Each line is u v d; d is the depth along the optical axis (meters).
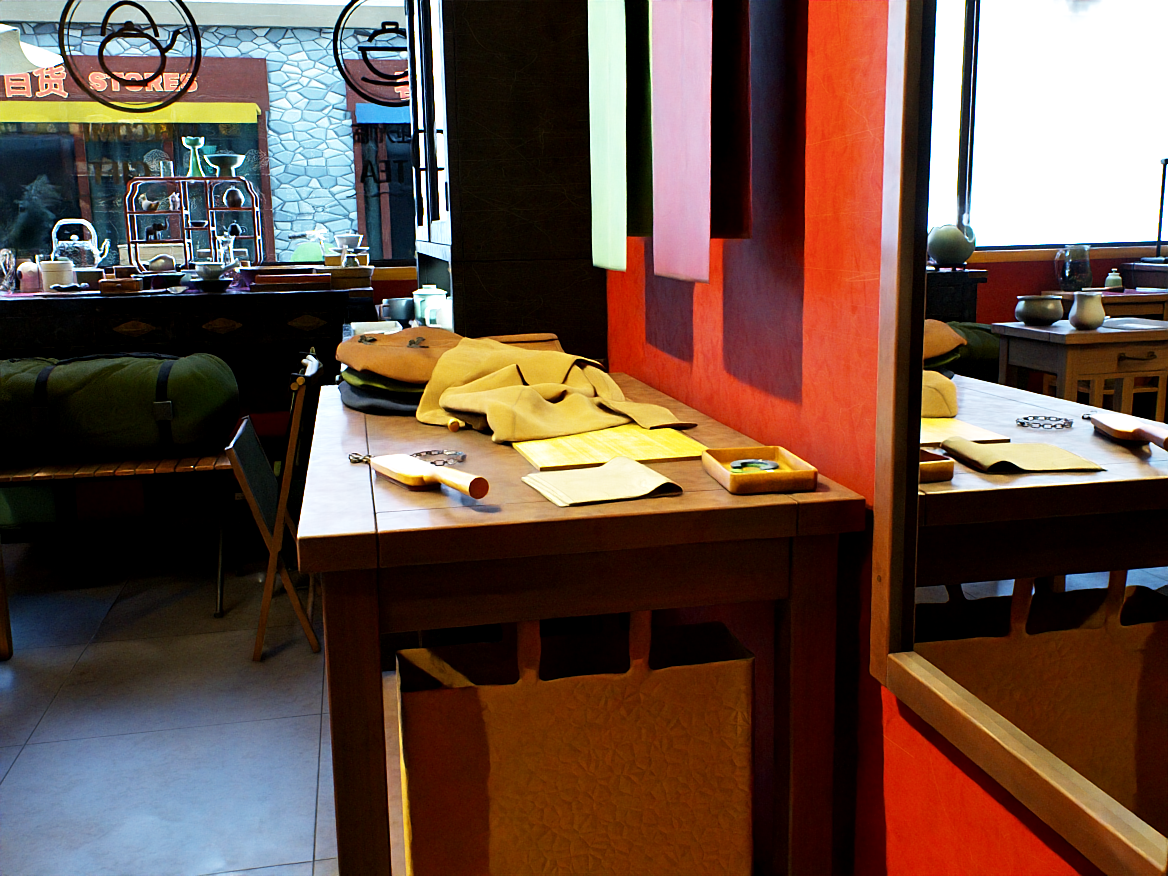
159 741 2.385
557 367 1.634
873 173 1.075
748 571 1.118
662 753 1.178
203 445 3.128
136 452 3.103
